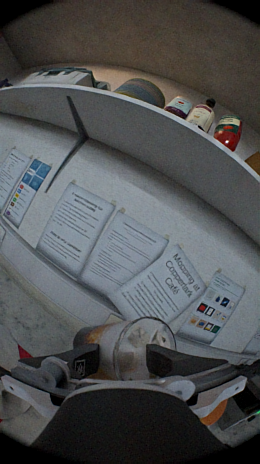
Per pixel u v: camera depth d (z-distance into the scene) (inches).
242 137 22.40
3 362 6.64
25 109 19.23
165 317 18.46
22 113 21.44
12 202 21.44
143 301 18.76
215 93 20.83
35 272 19.01
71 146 22.19
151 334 5.50
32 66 25.07
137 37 13.09
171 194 21.55
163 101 16.56
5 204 21.64
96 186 21.67
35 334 14.04
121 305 18.38
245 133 22.50
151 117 11.93
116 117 14.30
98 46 17.51
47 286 18.88
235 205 16.80
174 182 21.67
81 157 22.02
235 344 19.68
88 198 21.50
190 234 21.17
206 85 20.12
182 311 18.84
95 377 12.43
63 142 22.27
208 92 21.72
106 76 23.63
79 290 18.80
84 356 3.59
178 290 19.49
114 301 18.43
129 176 21.75
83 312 18.65
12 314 14.13
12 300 16.46
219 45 7.93
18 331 12.38
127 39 14.20
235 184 13.45
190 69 17.95
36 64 24.22
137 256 20.92
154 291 19.19
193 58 14.56
